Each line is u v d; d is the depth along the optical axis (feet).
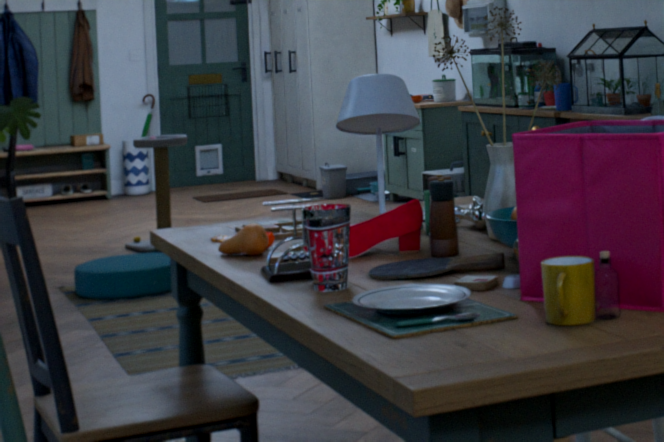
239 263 8.857
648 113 21.974
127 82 37.418
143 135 36.999
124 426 8.534
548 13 26.941
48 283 22.840
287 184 37.397
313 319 6.907
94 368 16.390
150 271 21.073
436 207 8.687
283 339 7.945
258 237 9.100
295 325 6.956
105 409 8.928
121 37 37.405
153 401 9.070
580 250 6.907
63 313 20.058
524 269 7.100
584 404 5.997
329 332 6.573
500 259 8.052
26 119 21.806
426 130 29.938
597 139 6.831
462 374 5.612
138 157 36.564
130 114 37.412
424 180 29.220
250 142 38.810
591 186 6.862
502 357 5.873
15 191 28.986
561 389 5.687
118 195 36.813
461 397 5.491
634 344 5.987
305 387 14.939
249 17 38.961
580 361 5.737
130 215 32.020
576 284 6.411
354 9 36.138
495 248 8.928
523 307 6.936
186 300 10.504
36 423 9.371
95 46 37.043
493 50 27.486
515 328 6.446
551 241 6.992
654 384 6.156
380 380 5.765
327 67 35.739
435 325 6.524
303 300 7.441
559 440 5.943
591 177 6.856
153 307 20.072
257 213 31.107
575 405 5.978
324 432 13.158
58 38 36.635
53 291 22.019
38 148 35.943
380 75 9.853
